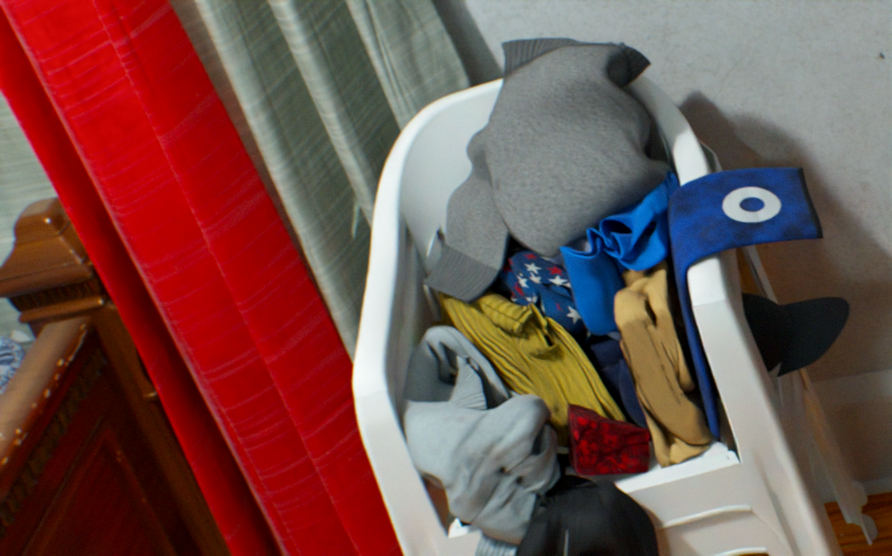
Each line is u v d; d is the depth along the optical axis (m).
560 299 2.488
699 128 2.760
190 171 2.608
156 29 2.560
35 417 2.620
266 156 2.652
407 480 2.396
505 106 2.515
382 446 2.374
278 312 2.739
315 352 2.794
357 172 2.667
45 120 2.674
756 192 2.463
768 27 2.672
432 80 2.639
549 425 2.475
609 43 2.505
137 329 2.795
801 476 2.421
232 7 2.577
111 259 2.764
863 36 2.669
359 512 2.880
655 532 2.409
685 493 2.420
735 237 2.369
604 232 2.429
